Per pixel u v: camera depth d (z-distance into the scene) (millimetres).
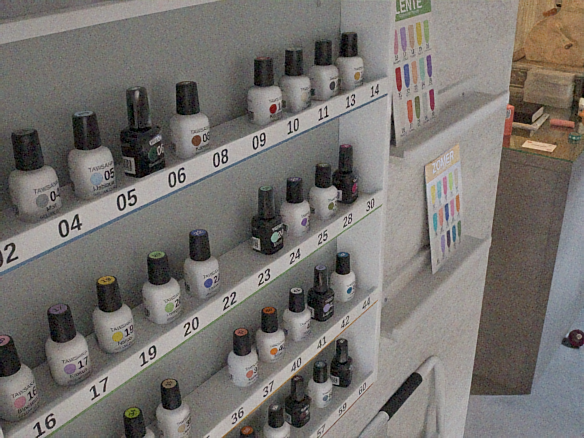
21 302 559
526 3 3280
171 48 625
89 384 549
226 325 810
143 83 608
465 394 1808
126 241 642
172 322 649
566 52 2894
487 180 1497
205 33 656
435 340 1482
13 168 521
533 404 2610
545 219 2355
